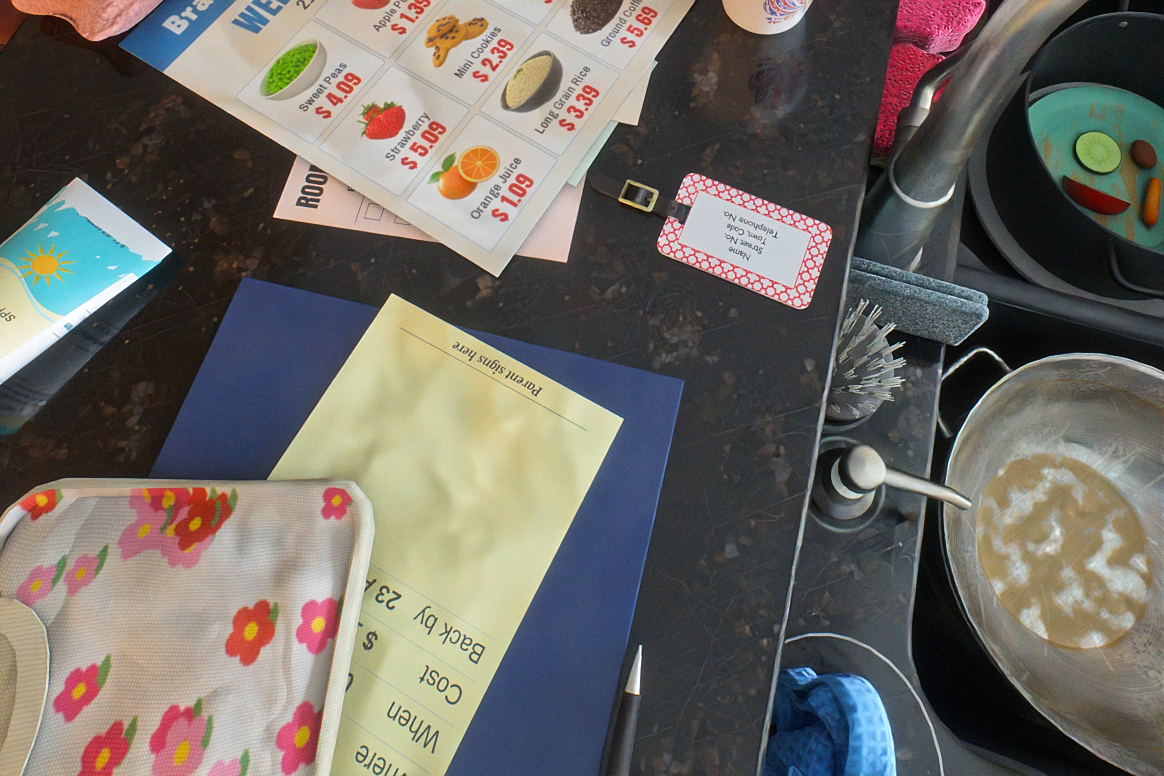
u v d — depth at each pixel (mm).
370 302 539
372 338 525
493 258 547
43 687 431
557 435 504
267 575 452
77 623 442
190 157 578
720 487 498
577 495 490
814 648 599
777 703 574
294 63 607
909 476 577
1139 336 765
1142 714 715
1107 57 1007
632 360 528
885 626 606
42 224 537
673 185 577
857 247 699
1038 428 819
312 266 548
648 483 495
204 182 571
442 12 628
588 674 455
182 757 421
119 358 522
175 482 473
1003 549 794
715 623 470
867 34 632
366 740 442
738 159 586
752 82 612
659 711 453
